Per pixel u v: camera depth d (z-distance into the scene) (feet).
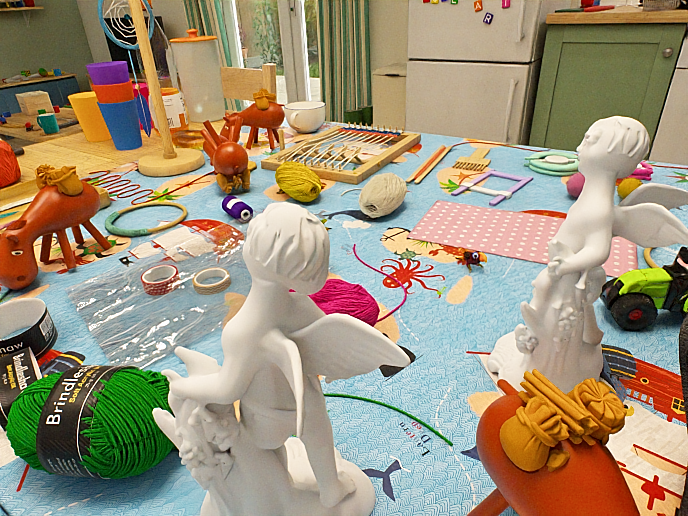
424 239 1.857
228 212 2.114
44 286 1.688
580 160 0.970
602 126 0.937
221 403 0.663
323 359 0.678
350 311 1.276
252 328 0.646
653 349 1.257
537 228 1.890
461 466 0.976
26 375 1.146
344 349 0.654
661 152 6.348
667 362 1.212
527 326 1.019
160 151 2.950
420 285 1.581
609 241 0.937
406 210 2.126
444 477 0.956
